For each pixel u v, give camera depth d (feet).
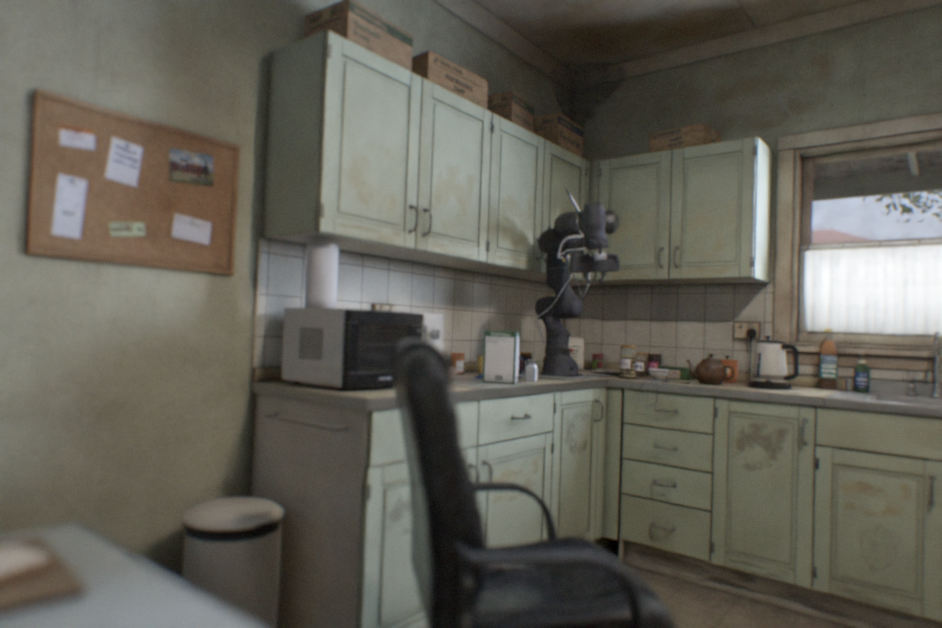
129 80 6.225
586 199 11.527
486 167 9.107
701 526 9.182
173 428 6.609
